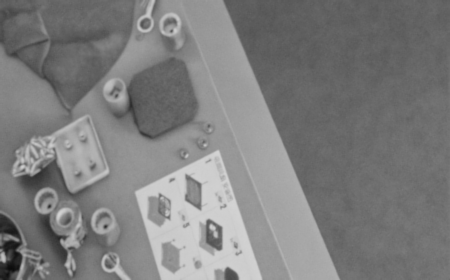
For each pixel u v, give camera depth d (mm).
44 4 2239
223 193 2072
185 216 2058
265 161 2932
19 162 2075
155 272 2021
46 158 2062
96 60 2185
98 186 2089
